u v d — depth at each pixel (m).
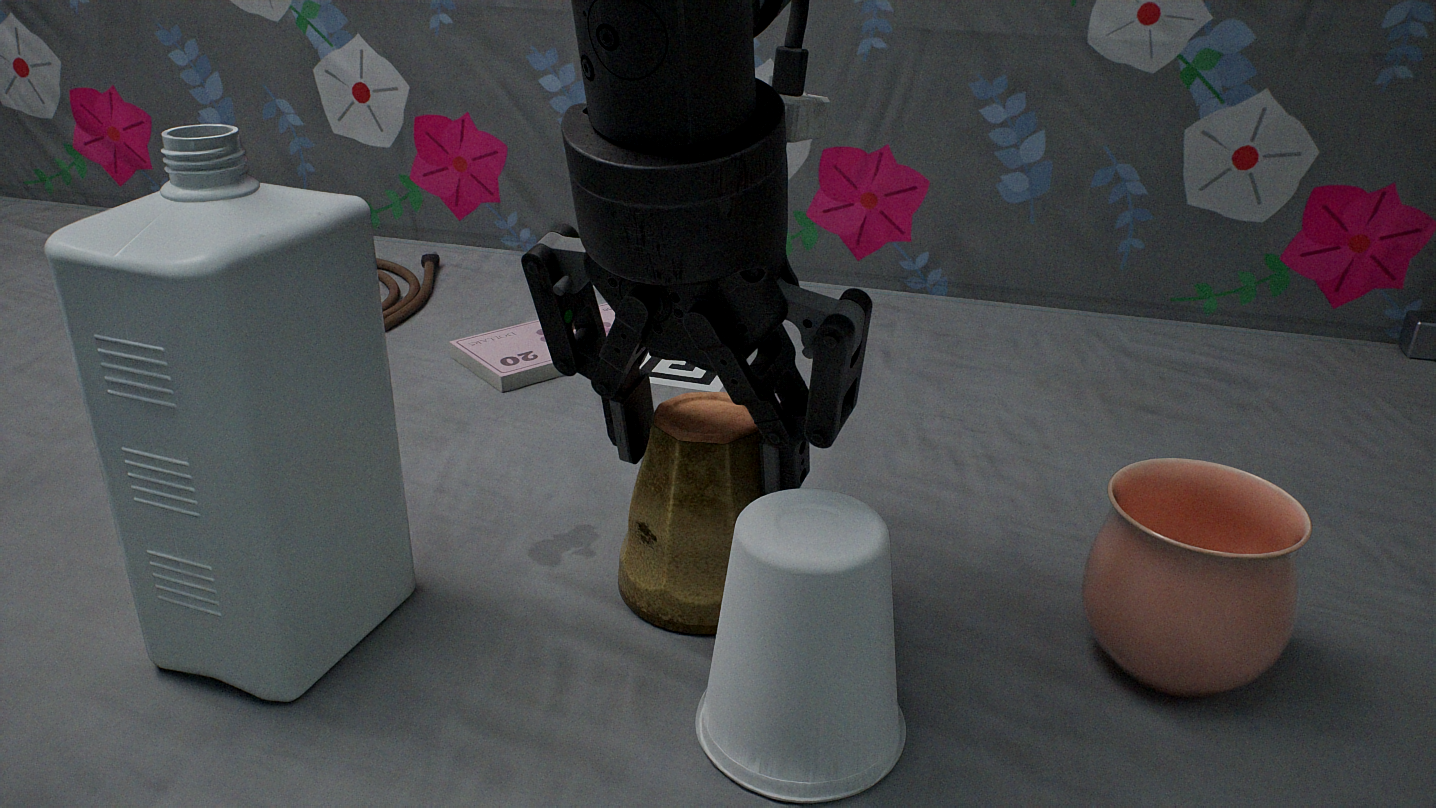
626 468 0.596
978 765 0.401
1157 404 0.684
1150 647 0.415
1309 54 0.724
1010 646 0.464
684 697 0.431
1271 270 0.785
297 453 0.398
